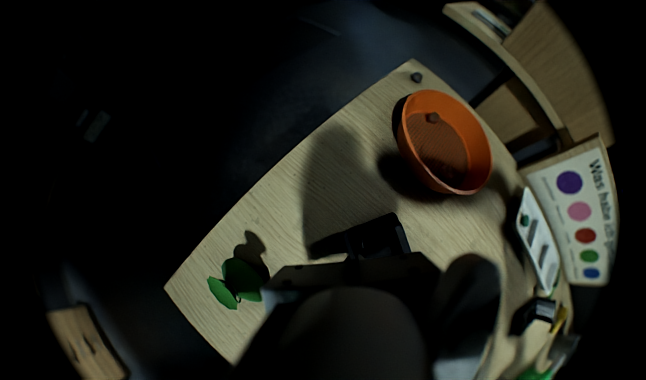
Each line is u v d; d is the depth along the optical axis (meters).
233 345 0.204
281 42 1.256
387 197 0.258
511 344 0.200
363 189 0.259
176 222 0.932
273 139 1.058
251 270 0.214
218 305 0.216
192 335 0.789
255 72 1.168
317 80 1.168
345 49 1.264
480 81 1.333
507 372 0.179
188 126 1.059
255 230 0.241
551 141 1.194
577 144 0.115
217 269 0.227
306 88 1.148
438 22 1.439
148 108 1.101
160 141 1.032
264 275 0.230
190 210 0.952
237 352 0.201
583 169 0.116
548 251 0.239
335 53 1.245
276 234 0.242
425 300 0.075
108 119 0.774
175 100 1.109
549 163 0.192
